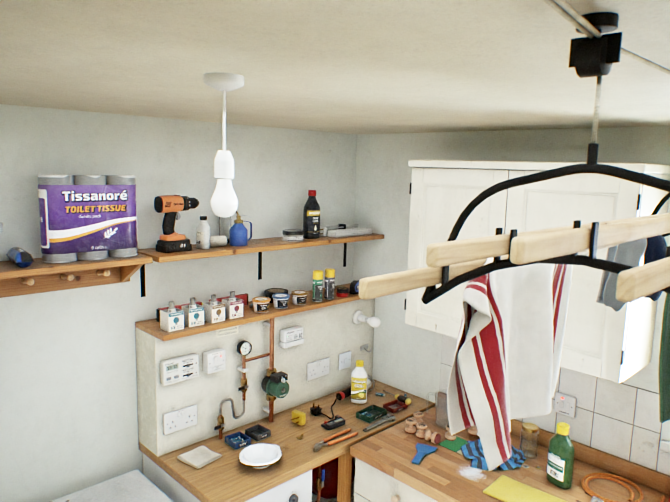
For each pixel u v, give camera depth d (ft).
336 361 9.542
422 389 9.462
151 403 7.343
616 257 4.353
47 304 6.703
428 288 2.777
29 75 3.921
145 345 7.323
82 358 7.078
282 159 8.925
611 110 5.088
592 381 7.368
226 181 3.749
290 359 8.790
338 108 5.586
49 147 6.505
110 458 7.508
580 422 7.530
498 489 6.789
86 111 6.743
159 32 2.498
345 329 9.601
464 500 6.572
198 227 7.531
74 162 6.719
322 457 7.497
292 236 8.522
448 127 7.731
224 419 8.034
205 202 8.042
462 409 3.321
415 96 4.482
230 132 8.189
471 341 3.029
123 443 7.613
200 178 7.937
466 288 2.911
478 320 2.938
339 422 8.330
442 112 5.695
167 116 7.183
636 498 6.710
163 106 5.881
